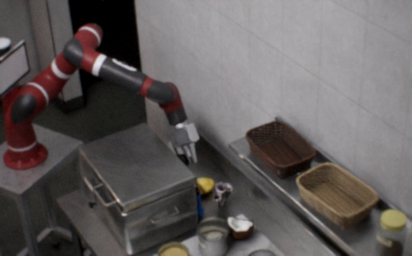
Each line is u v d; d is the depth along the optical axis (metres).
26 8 5.204
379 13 2.159
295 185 2.560
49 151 3.604
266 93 2.860
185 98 3.503
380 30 2.181
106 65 3.063
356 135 2.461
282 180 2.585
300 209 2.484
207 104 3.326
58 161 3.537
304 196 2.473
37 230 4.362
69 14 4.961
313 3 2.412
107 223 3.058
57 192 4.632
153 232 2.944
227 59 3.030
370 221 2.400
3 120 5.296
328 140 2.611
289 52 2.630
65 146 3.630
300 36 2.539
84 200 3.228
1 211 4.511
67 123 5.228
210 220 2.915
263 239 2.945
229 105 3.152
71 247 4.237
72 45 3.082
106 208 2.993
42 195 4.036
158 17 3.450
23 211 3.414
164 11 3.374
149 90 3.059
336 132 2.553
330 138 2.596
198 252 2.904
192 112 3.490
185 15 3.212
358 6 2.228
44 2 4.860
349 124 2.473
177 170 2.947
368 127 2.391
